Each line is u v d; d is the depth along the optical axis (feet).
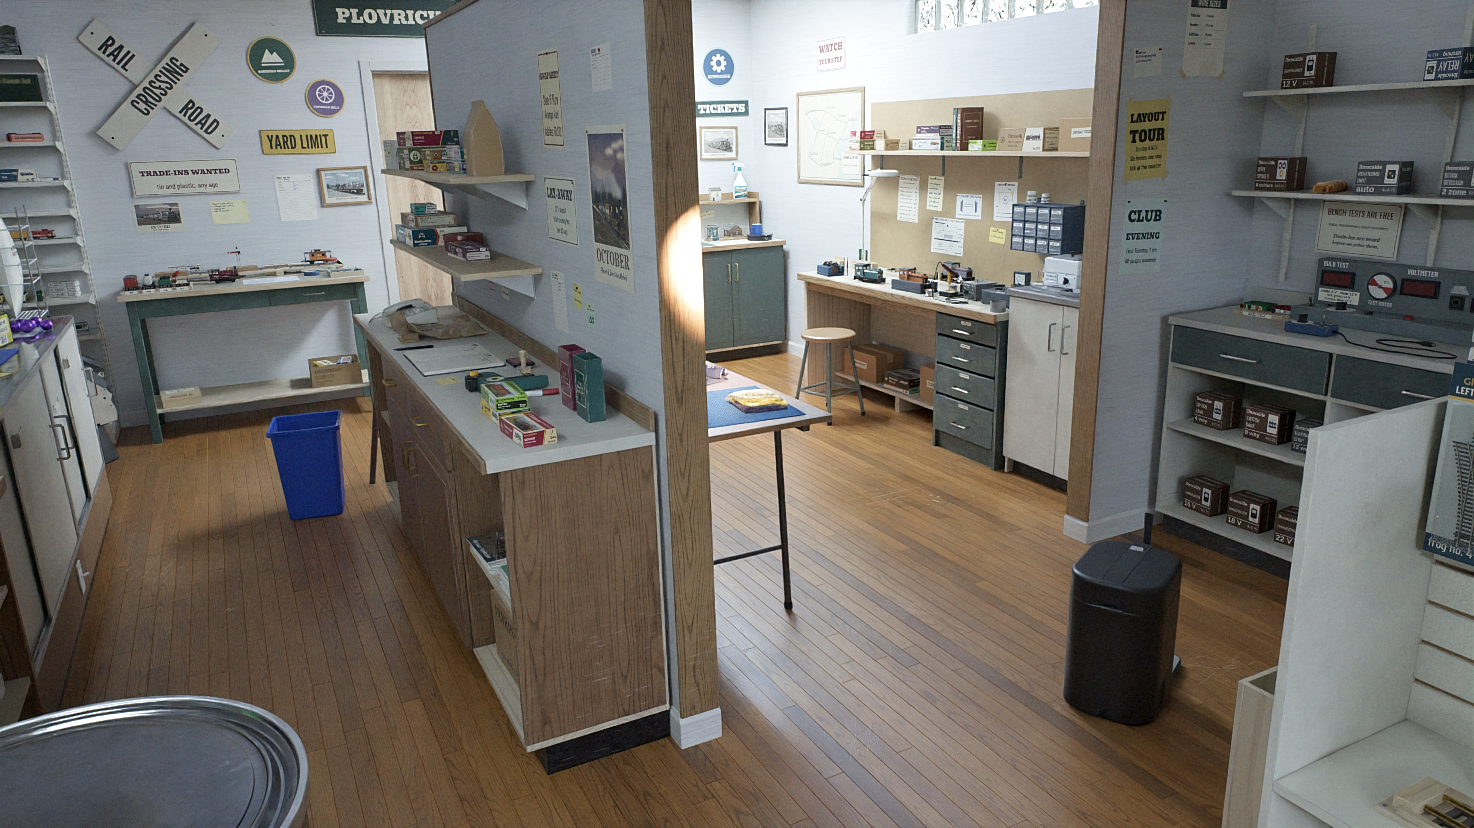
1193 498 13.143
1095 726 9.155
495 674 9.653
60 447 11.615
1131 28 11.465
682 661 8.774
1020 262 17.009
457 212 14.176
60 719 4.410
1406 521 5.408
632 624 8.699
